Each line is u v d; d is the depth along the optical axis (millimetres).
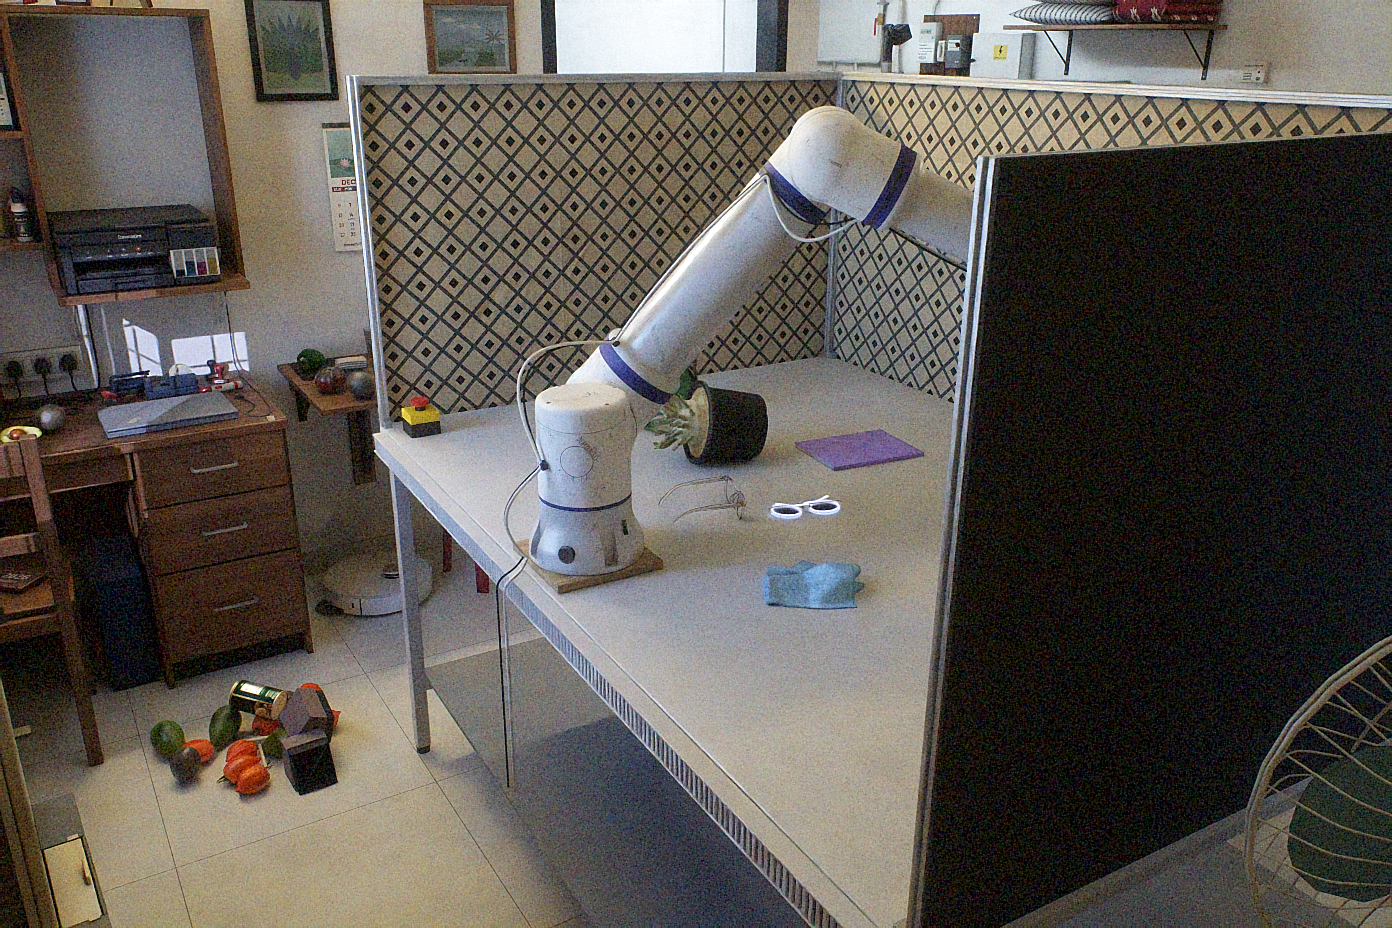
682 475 2364
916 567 1962
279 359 3647
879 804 1355
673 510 2189
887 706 1553
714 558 1989
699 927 2070
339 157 3543
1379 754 841
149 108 3243
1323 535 1250
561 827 2327
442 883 2501
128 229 2982
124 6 3138
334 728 3054
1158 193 944
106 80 3168
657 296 1958
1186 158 947
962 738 1040
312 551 3894
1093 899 1276
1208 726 1254
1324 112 1931
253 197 3458
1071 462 996
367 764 2904
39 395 3316
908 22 6242
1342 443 1210
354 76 2374
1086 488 1018
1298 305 1092
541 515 1914
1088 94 2338
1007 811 1112
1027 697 1071
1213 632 1199
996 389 920
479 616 3646
